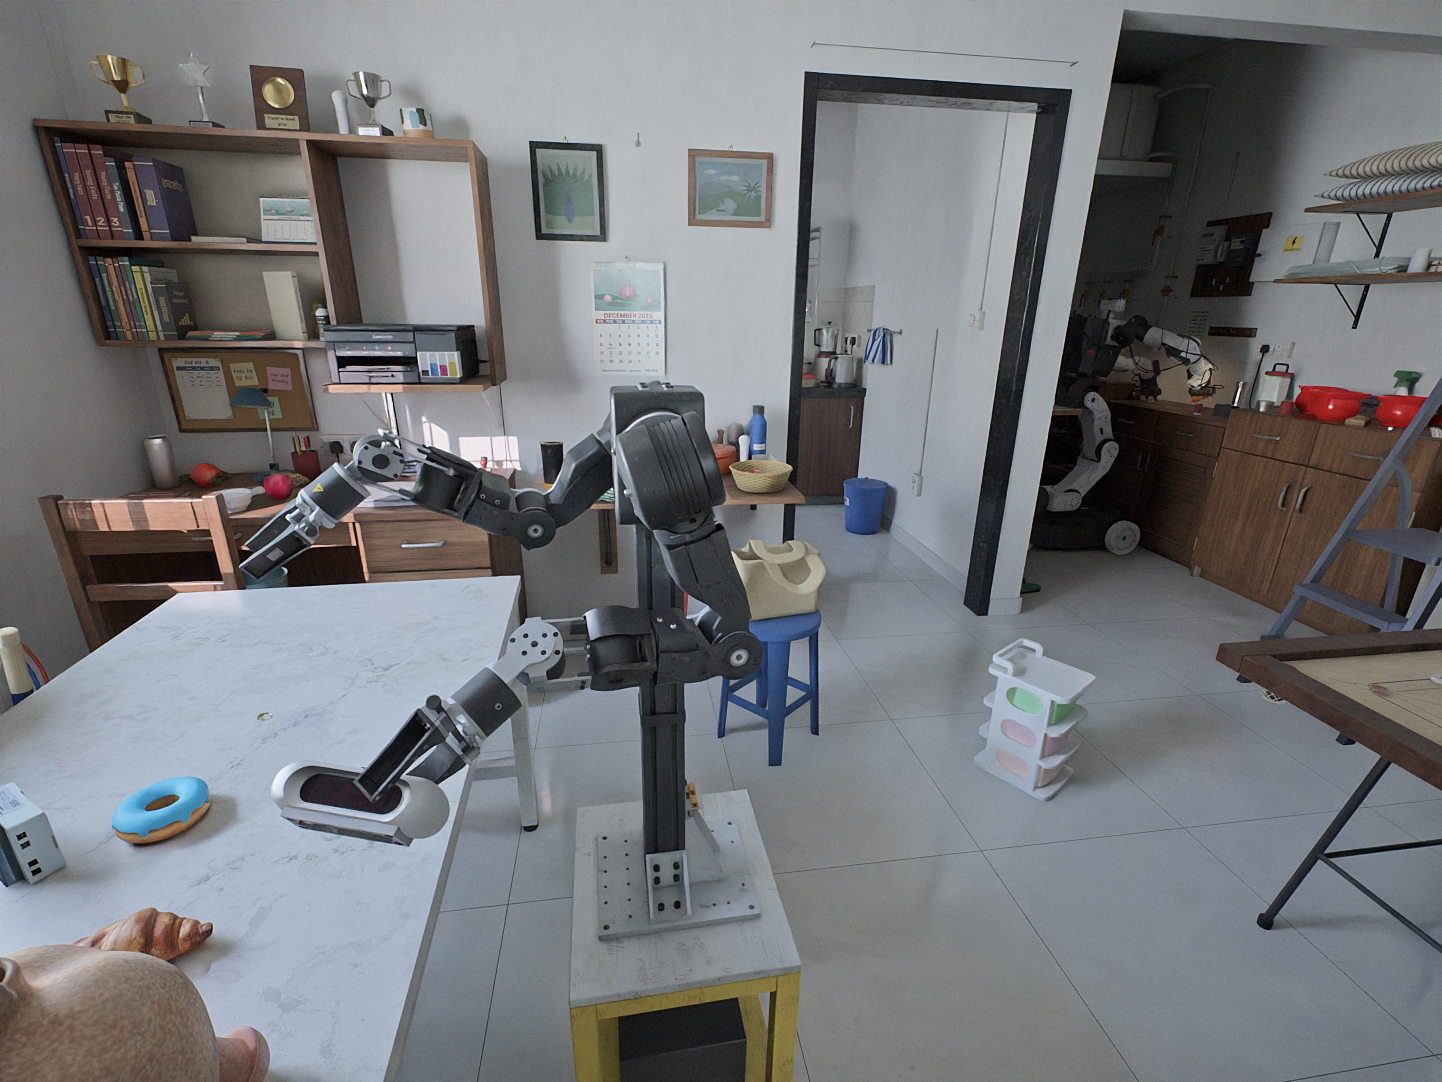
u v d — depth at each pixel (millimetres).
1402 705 1265
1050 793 1939
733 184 2349
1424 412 2212
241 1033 545
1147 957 1466
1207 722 2318
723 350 2539
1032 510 2972
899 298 3996
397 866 766
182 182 2044
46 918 697
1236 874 1688
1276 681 1329
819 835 1794
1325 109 3283
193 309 2227
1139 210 4451
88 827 818
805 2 2207
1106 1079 1231
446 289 2328
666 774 967
